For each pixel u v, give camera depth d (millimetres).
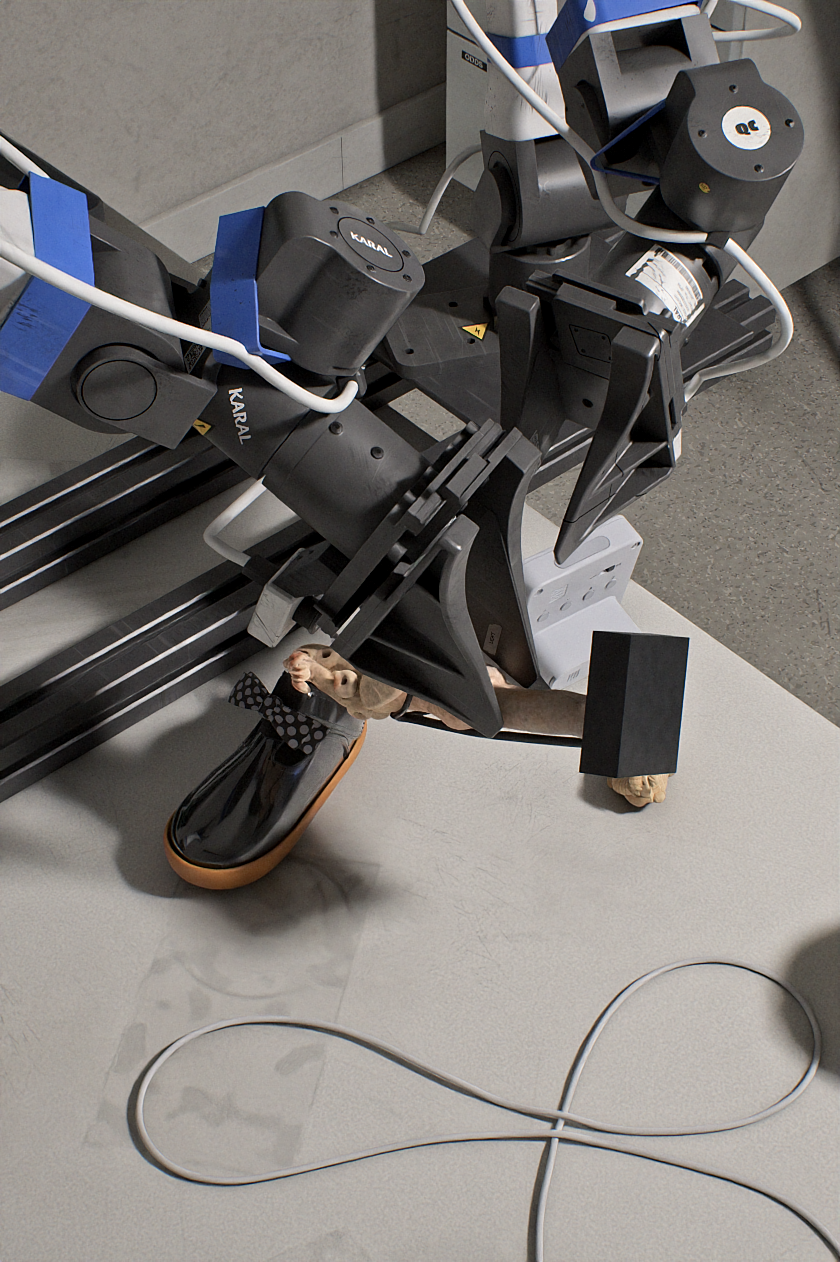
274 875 1094
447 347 1322
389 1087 1002
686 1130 981
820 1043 1015
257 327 884
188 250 3027
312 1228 950
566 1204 957
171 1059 1015
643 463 1068
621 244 1055
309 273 889
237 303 889
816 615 2518
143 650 1155
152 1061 1014
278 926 1071
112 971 1052
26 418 1365
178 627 1168
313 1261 938
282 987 1044
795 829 1114
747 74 1006
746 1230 947
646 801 1111
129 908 1080
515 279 1301
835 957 1054
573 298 1008
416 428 1354
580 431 1278
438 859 1101
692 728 1166
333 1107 995
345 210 915
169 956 1058
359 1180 967
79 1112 994
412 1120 989
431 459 1269
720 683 1190
